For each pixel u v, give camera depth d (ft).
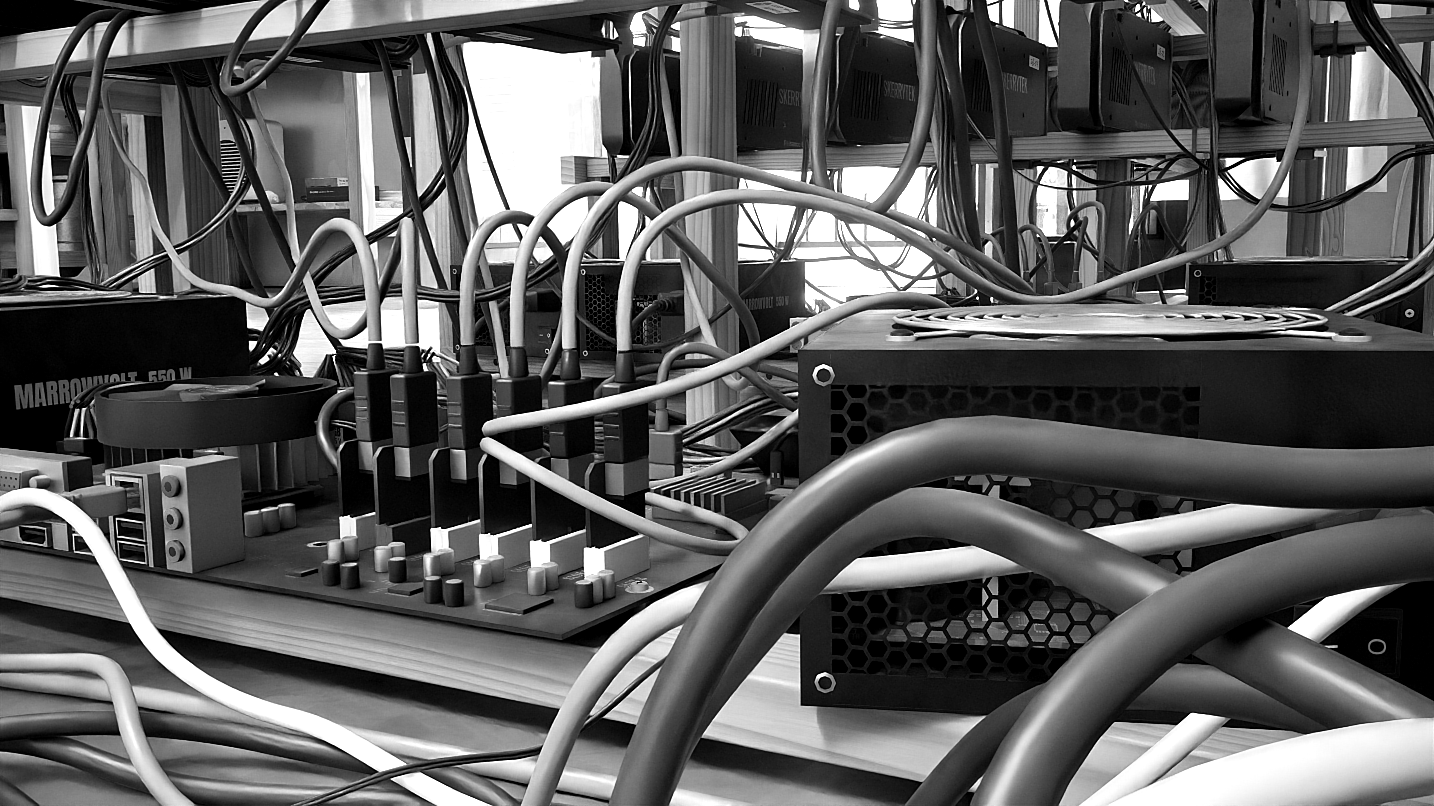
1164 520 0.659
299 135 13.008
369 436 1.478
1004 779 0.382
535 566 1.362
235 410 1.631
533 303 3.979
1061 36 3.752
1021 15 6.052
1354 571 0.428
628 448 1.320
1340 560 0.427
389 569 1.348
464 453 1.415
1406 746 0.302
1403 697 0.388
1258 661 0.421
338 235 12.918
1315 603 0.977
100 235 13.233
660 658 1.182
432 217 9.016
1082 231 3.616
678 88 4.791
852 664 1.150
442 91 2.610
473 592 1.308
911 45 4.756
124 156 3.110
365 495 1.506
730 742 1.152
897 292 1.458
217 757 1.253
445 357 2.502
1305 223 4.569
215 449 1.641
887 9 9.003
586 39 2.436
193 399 1.714
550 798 0.816
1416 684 0.971
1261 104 3.685
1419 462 0.460
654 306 3.635
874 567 0.709
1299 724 0.557
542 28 2.319
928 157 4.220
